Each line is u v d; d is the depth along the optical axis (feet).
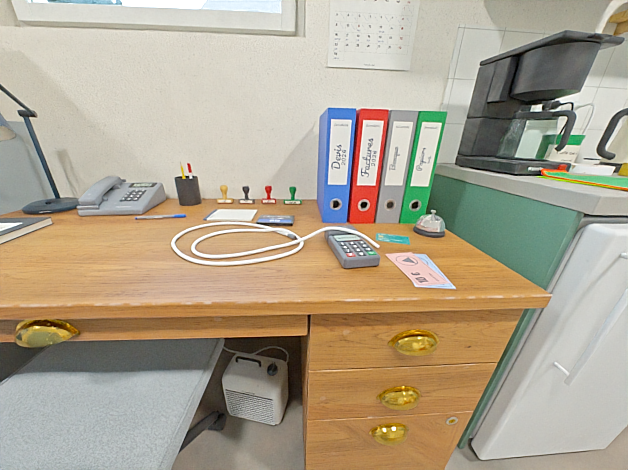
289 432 2.727
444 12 2.544
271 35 2.771
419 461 2.109
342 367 1.543
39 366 1.779
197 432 2.464
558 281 1.683
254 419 2.735
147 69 2.591
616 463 2.488
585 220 1.571
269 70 2.665
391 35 2.590
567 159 2.409
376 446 1.960
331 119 1.993
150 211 2.588
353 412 1.748
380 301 1.258
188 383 1.729
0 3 2.402
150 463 1.296
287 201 2.961
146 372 1.801
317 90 2.772
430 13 2.541
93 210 2.384
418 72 2.758
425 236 2.085
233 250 1.749
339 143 2.072
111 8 2.487
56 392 1.610
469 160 2.582
